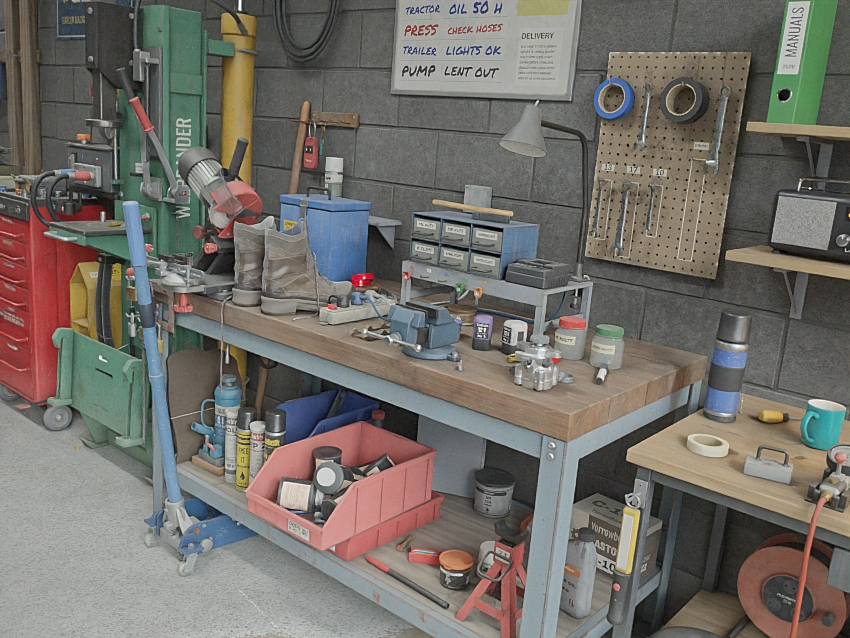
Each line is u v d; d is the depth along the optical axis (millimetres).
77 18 4175
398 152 2855
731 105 2062
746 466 1594
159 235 2935
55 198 3318
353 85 2956
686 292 2232
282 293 2259
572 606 2034
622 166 2280
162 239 2926
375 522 2267
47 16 4393
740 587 2018
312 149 3067
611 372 1961
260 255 2328
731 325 1851
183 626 2235
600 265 2394
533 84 2451
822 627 1896
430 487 2446
